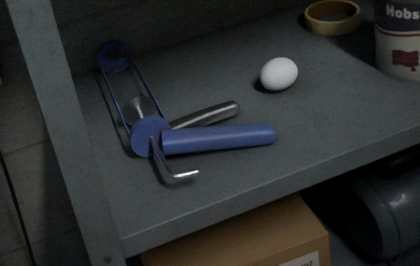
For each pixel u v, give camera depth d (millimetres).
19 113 970
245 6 1032
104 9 952
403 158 940
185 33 1013
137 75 924
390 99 745
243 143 700
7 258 1063
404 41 752
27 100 966
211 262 762
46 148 1008
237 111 765
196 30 1018
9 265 1070
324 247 778
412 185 937
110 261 614
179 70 913
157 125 713
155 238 627
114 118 824
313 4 983
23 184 1019
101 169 725
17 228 1047
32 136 992
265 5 1044
